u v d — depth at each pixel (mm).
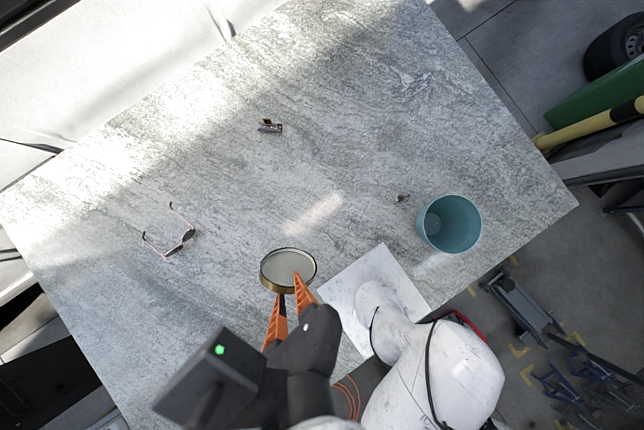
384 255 602
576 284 1433
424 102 632
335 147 626
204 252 612
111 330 602
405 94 633
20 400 764
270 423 103
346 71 637
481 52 1506
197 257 612
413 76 636
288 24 643
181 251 612
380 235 614
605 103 1188
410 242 613
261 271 270
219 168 623
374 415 254
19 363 836
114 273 610
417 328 307
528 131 1480
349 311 595
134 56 562
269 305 605
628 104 1004
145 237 614
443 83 635
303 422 103
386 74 636
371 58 638
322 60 638
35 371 849
